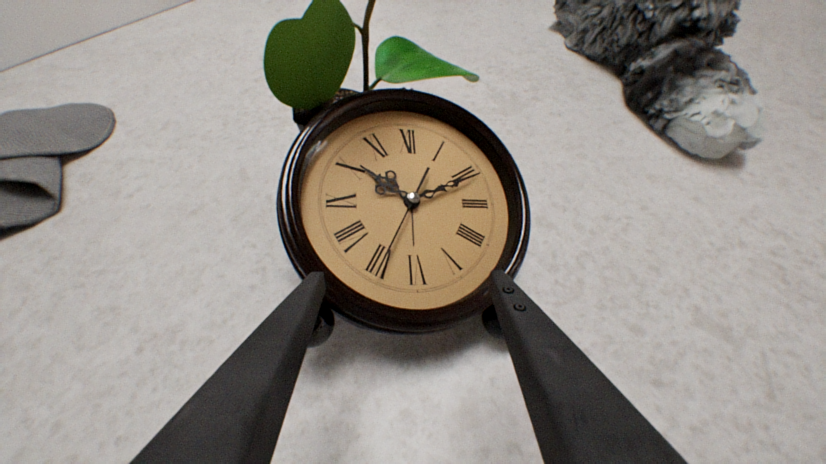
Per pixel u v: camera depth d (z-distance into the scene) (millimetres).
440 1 468
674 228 229
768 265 211
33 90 344
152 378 175
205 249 223
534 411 80
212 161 275
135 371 177
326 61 202
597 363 177
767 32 404
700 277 207
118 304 200
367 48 196
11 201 239
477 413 164
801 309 193
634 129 294
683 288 202
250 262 217
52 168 256
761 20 424
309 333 106
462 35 405
